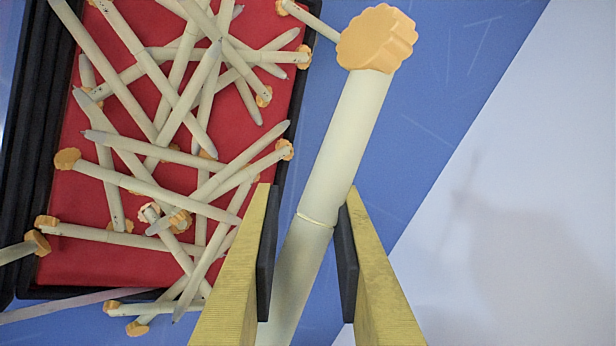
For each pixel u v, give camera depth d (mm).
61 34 284
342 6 409
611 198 343
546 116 446
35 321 320
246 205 375
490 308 361
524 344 323
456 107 509
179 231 344
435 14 470
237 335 51
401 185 484
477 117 527
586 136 396
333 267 454
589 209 351
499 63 535
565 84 455
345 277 71
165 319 370
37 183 290
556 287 332
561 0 548
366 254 69
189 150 342
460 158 503
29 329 319
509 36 536
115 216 314
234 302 57
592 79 432
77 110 297
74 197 305
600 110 402
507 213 407
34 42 265
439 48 480
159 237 341
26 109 268
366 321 60
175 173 340
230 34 344
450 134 511
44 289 307
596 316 300
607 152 371
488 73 528
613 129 380
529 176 415
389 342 51
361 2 419
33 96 274
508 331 338
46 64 277
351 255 70
